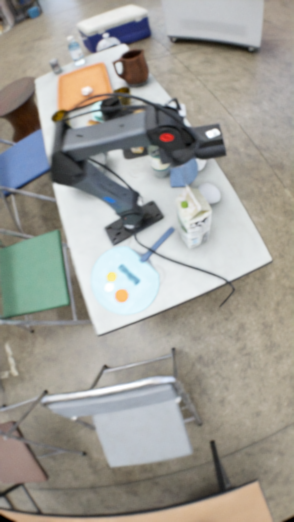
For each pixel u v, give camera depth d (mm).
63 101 1198
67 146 507
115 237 905
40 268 1202
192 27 2058
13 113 1717
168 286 841
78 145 505
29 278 1194
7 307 1163
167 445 882
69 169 561
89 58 1330
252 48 2114
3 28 3793
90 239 927
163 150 532
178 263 853
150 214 911
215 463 905
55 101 1217
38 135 1496
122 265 879
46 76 1333
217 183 931
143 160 1003
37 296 1160
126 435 916
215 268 838
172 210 920
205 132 512
